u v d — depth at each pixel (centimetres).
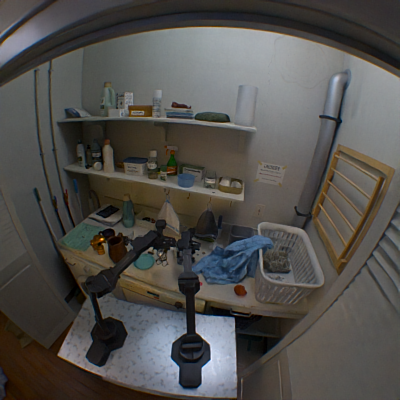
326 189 101.5
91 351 58.6
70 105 120.3
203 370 64.6
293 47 85.0
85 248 111.4
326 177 97.8
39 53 29.4
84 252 110.9
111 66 112.8
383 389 13.6
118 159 148.2
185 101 116.5
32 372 67.3
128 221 140.5
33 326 83.3
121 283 107.9
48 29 21.5
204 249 132.5
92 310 83.6
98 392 77.3
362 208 64.5
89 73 117.8
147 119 97.7
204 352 73.1
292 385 43.5
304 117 103.8
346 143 83.6
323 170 106.0
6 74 34.4
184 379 56.4
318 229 102.9
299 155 115.4
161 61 106.2
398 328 18.4
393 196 28.8
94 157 133.6
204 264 111.7
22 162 89.5
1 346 70.0
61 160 127.2
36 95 83.2
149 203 160.7
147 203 161.3
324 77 88.5
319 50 81.1
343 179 84.6
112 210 154.4
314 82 92.0
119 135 138.1
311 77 91.0
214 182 114.4
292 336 59.2
